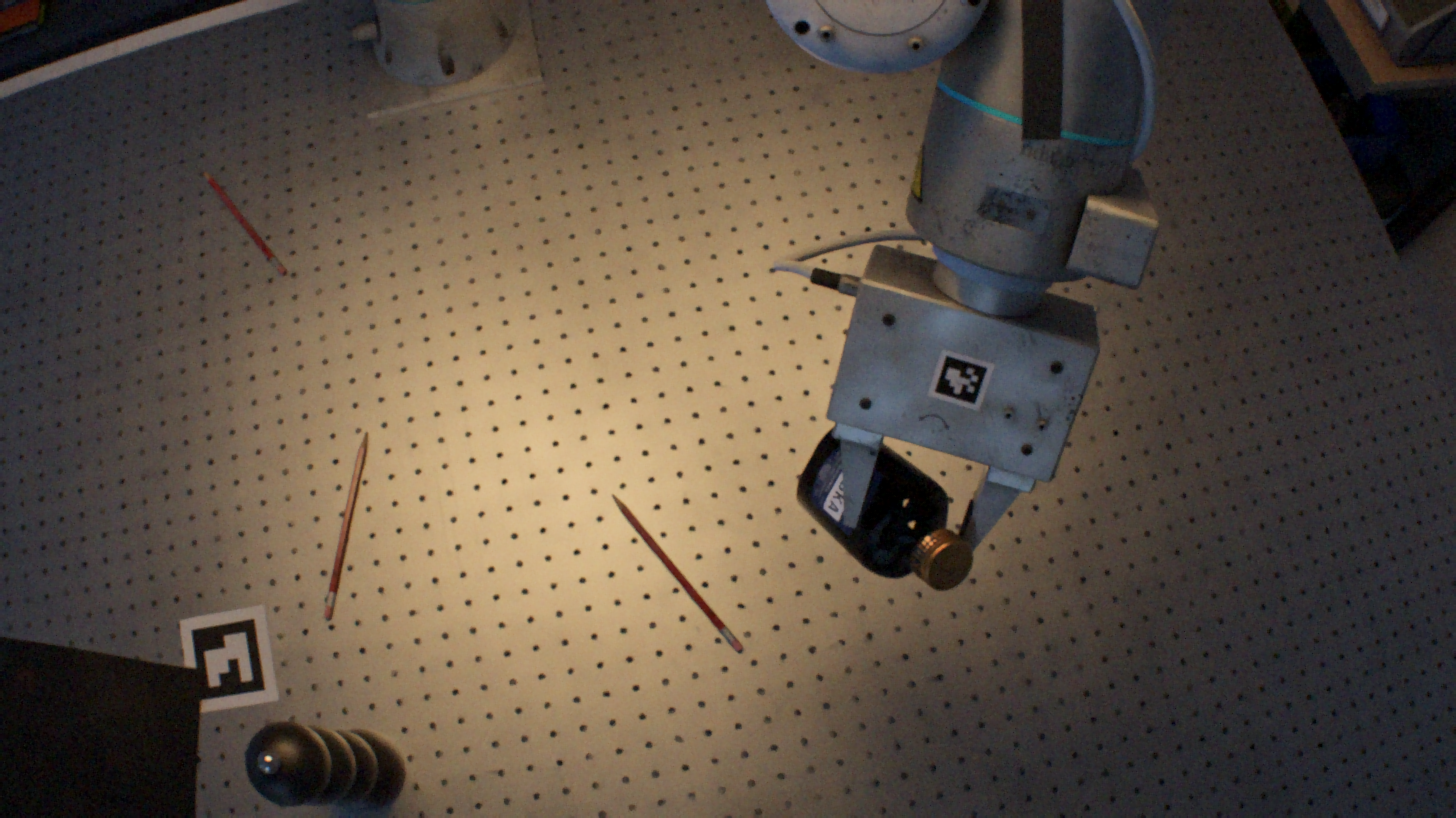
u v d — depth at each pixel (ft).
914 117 3.621
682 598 3.077
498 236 3.442
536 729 2.945
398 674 2.985
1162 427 3.268
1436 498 3.199
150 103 3.626
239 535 3.106
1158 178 3.573
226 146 3.557
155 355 3.292
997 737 2.953
